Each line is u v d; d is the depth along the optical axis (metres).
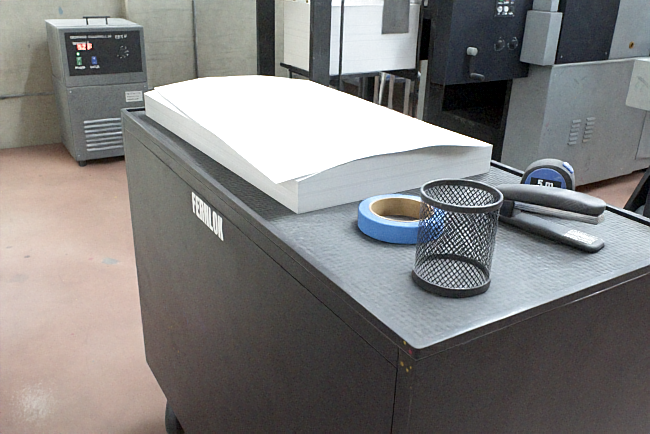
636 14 2.942
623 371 0.742
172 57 3.879
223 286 0.917
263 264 0.770
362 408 0.618
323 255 0.689
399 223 0.721
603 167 3.224
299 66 2.624
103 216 2.758
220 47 4.022
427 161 0.899
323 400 0.692
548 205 0.741
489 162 0.977
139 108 1.292
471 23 2.566
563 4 2.658
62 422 1.547
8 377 1.703
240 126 0.974
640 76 1.710
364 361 0.597
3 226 2.626
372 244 0.720
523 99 2.911
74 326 1.944
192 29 3.884
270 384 0.824
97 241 2.518
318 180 0.798
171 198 1.071
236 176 0.927
